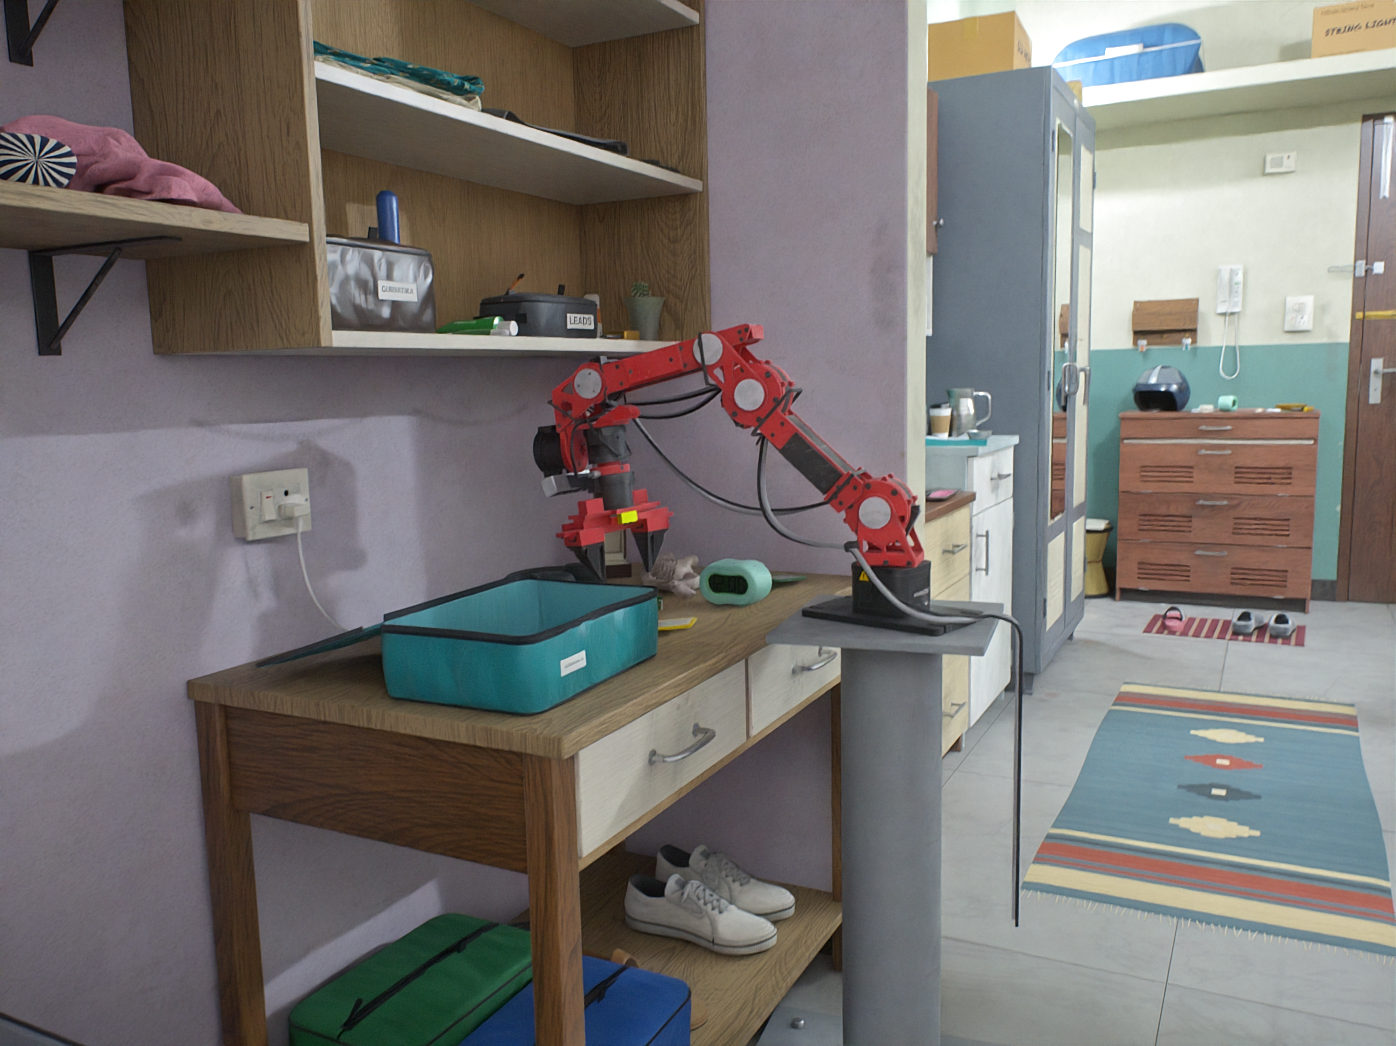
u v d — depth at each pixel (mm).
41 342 1198
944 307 3634
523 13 1855
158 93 1260
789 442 1483
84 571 1258
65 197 939
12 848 1198
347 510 1612
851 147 1869
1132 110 4841
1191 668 3984
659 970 1787
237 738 1361
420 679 1231
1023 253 3500
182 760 1383
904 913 1490
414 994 1492
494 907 1963
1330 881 2322
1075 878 2363
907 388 1882
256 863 1492
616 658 1327
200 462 1388
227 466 1424
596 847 1206
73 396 1238
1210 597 4993
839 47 1857
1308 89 4540
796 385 1969
